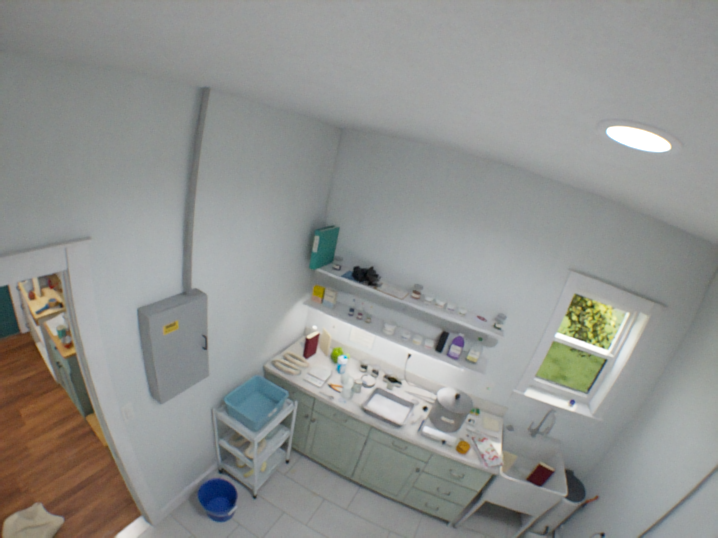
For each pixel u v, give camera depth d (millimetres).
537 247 1870
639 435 1525
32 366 2317
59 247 784
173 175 1179
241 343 2025
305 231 2338
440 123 1110
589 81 331
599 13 187
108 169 900
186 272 1372
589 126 516
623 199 1304
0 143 535
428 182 2112
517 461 2063
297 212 2158
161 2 331
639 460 1399
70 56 566
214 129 1284
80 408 1989
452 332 2264
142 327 1210
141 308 1204
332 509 2048
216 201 1461
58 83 623
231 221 1606
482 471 1729
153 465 1461
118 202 982
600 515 1473
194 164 1208
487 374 2200
